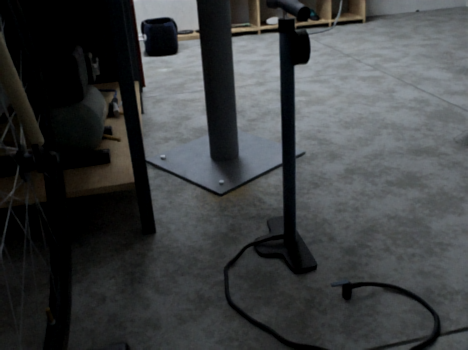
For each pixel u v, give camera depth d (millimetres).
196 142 2013
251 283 1173
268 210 1487
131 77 1222
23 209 1604
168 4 4446
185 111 2447
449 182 1570
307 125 2142
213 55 1660
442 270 1168
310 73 2966
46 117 970
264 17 4669
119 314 1105
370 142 1917
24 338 1056
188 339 1020
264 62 3324
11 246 1401
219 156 1815
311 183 1631
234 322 1056
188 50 3902
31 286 1223
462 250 1235
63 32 2265
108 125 1795
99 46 2321
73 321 1095
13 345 1039
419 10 4962
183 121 2308
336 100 2440
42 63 1310
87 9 2248
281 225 1377
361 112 2249
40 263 1313
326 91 2595
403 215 1407
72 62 1325
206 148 1946
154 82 3031
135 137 1285
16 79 578
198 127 2216
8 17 825
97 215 1533
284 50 1086
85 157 1444
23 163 670
